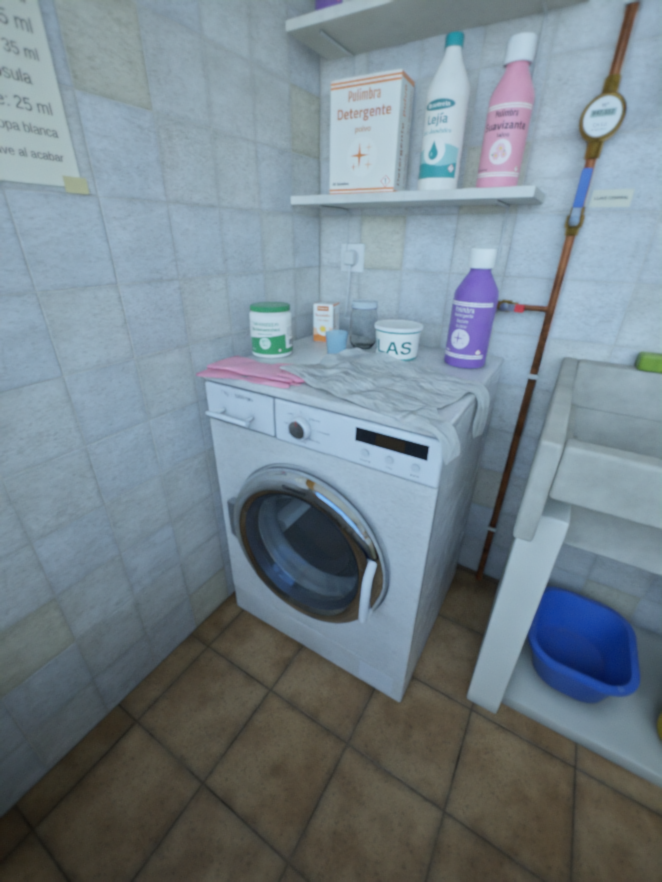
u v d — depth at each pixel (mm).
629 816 868
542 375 1114
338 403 766
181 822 850
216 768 937
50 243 662
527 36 775
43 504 761
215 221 934
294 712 1049
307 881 775
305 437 819
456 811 872
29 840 821
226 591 1361
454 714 1049
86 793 892
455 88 847
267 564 1077
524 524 682
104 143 693
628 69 805
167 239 841
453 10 834
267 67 949
